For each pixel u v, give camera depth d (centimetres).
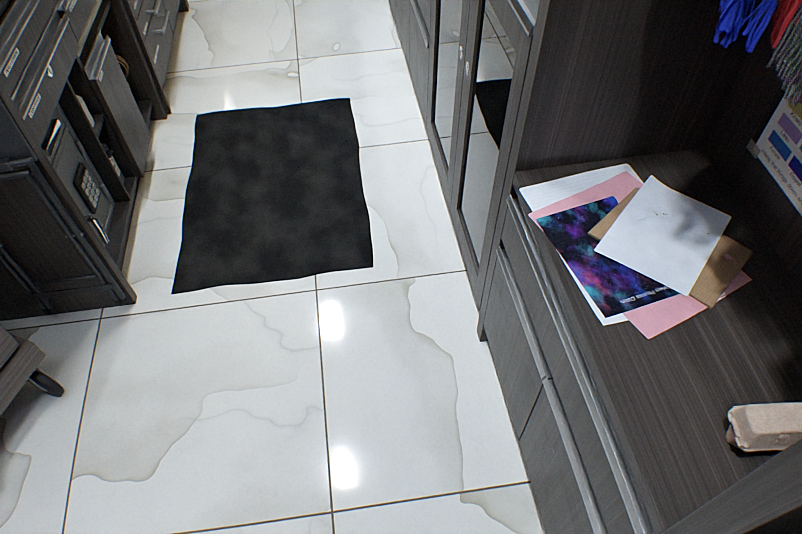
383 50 240.6
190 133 210.0
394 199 184.7
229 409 140.4
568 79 87.1
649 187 96.2
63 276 148.4
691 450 68.7
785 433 62.9
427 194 185.5
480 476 128.0
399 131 206.6
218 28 257.0
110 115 164.4
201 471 131.0
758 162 88.8
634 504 70.2
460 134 140.6
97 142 156.8
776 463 43.2
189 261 170.6
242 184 191.1
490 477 127.8
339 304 159.0
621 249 88.2
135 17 188.4
